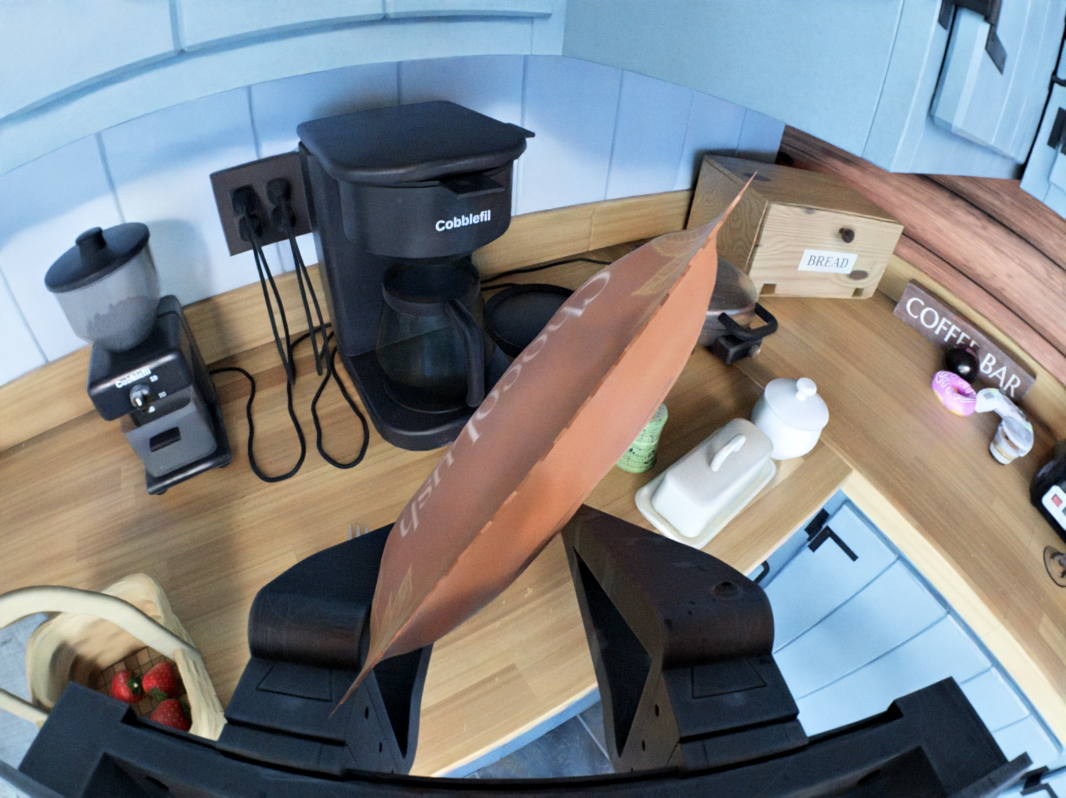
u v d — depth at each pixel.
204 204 0.524
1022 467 0.575
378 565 0.084
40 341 0.467
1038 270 0.611
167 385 0.425
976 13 0.116
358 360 0.609
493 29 0.312
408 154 0.352
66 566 0.387
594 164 0.830
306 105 0.520
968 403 0.639
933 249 0.835
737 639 0.065
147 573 0.406
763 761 0.051
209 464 0.499
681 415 0.627
